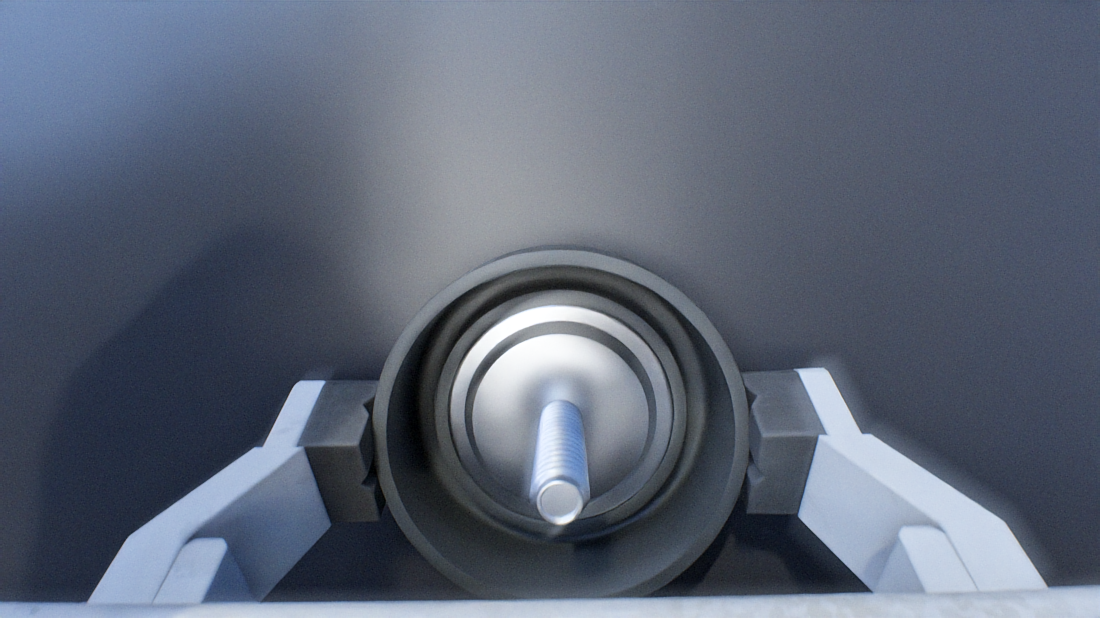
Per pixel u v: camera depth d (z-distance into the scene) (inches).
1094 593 2.55
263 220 4.80
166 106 4.70
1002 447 4.96
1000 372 4.88
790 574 5.11
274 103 4.69
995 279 4.79
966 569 2.95
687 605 2.58
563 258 3.93
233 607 2.66
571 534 4.98
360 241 4.81
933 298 4.81
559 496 3.21
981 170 4.68
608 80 4.64
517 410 4.45
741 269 4.80
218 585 3.11
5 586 5.22
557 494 3.21
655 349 4.52
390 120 4.69
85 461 5.07
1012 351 4.86
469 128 4.69
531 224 4.78
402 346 4.02
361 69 4.65
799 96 4.63
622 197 4.74
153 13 4.61
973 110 4.63
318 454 3.87
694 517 4.37
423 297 4.86
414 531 4.18
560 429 3.83
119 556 3.17
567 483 3.17
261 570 3.77
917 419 4.94
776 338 4.87
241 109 4.70
